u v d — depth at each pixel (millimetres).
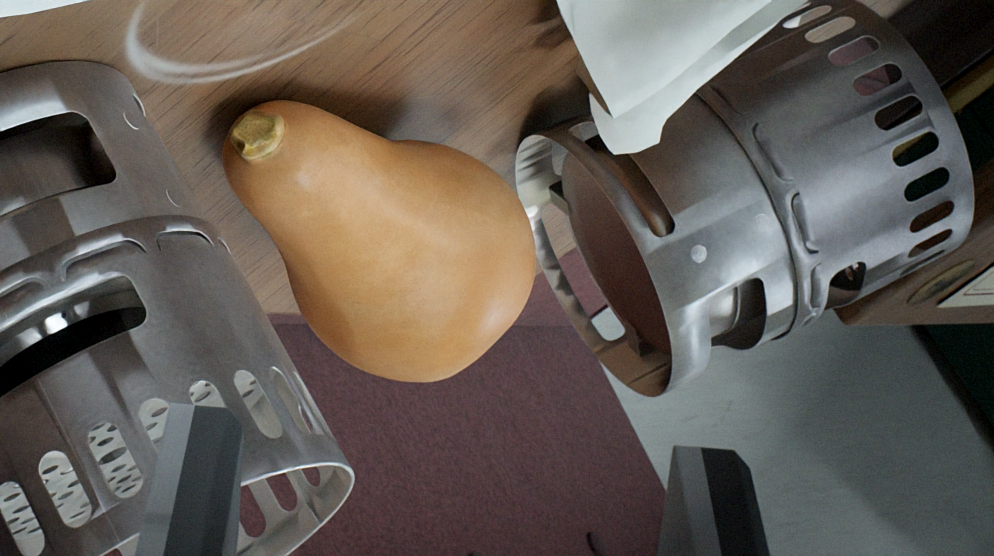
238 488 281
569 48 679
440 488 1790
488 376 1965
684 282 670
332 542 1625
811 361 2992
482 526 1807
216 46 561
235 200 650
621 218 670
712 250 672
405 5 596
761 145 682
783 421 2769
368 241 604
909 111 3444
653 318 710
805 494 2667
